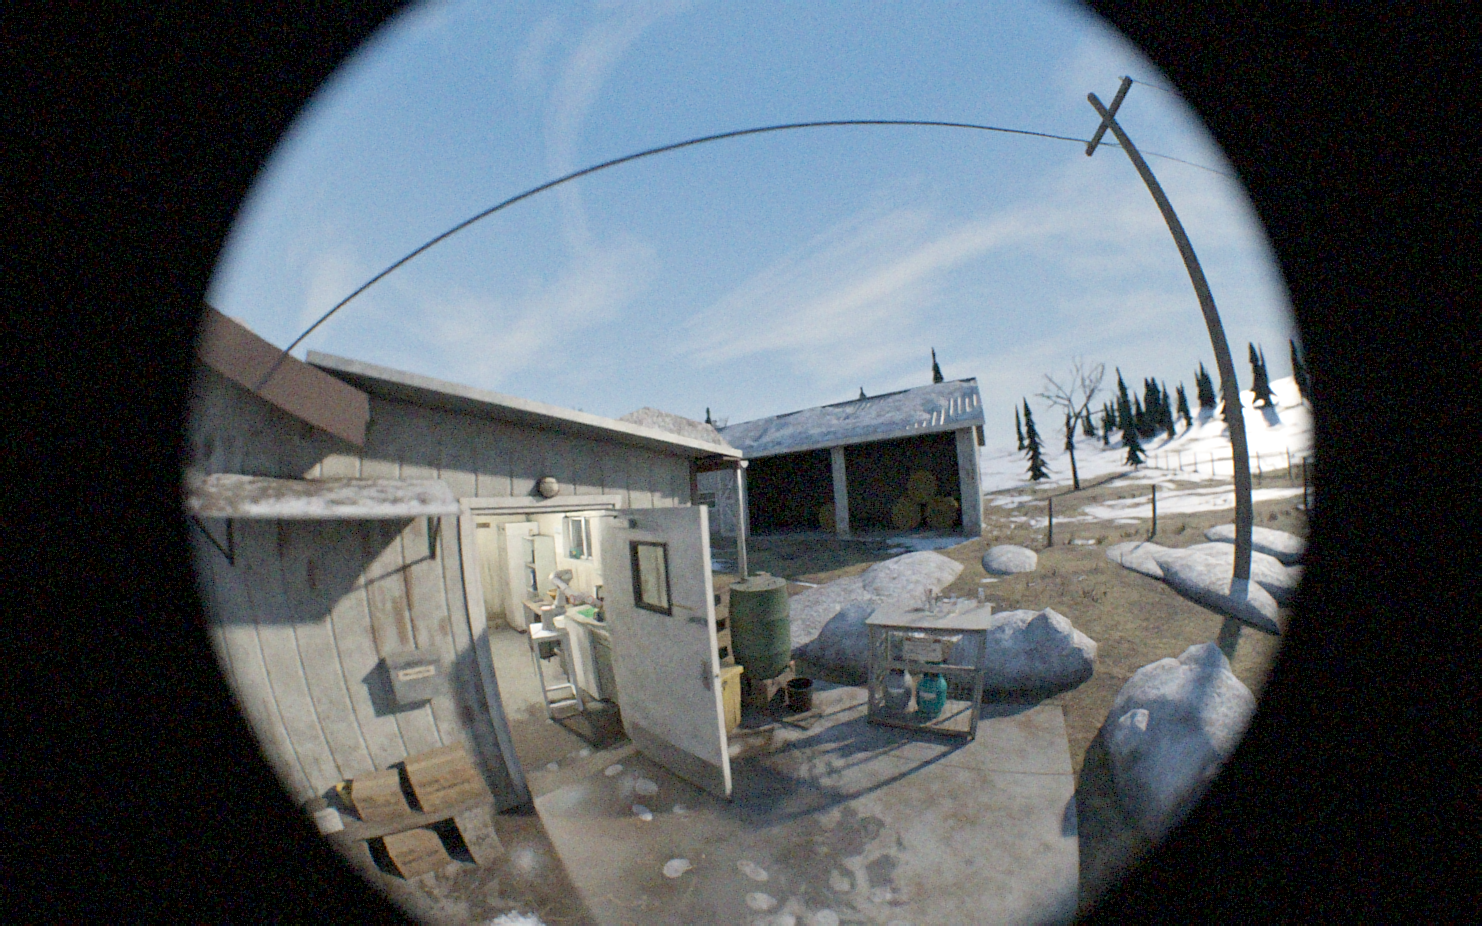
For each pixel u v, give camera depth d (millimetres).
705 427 2985
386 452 1376
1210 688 782
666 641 2074
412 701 1164
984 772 1603
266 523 785
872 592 5882
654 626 2141
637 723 2266
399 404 1448
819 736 2436
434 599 1490
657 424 2575
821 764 2083
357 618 1116
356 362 1052
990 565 6391
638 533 2244
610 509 2438
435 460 1607
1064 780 1235
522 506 2004
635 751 2292
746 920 871
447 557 1596
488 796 1156
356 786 703
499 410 1770
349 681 982
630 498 2708
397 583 1338
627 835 1415
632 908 899
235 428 657
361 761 862
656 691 2132
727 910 933
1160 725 936
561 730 2454
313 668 838
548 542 4734
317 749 681
